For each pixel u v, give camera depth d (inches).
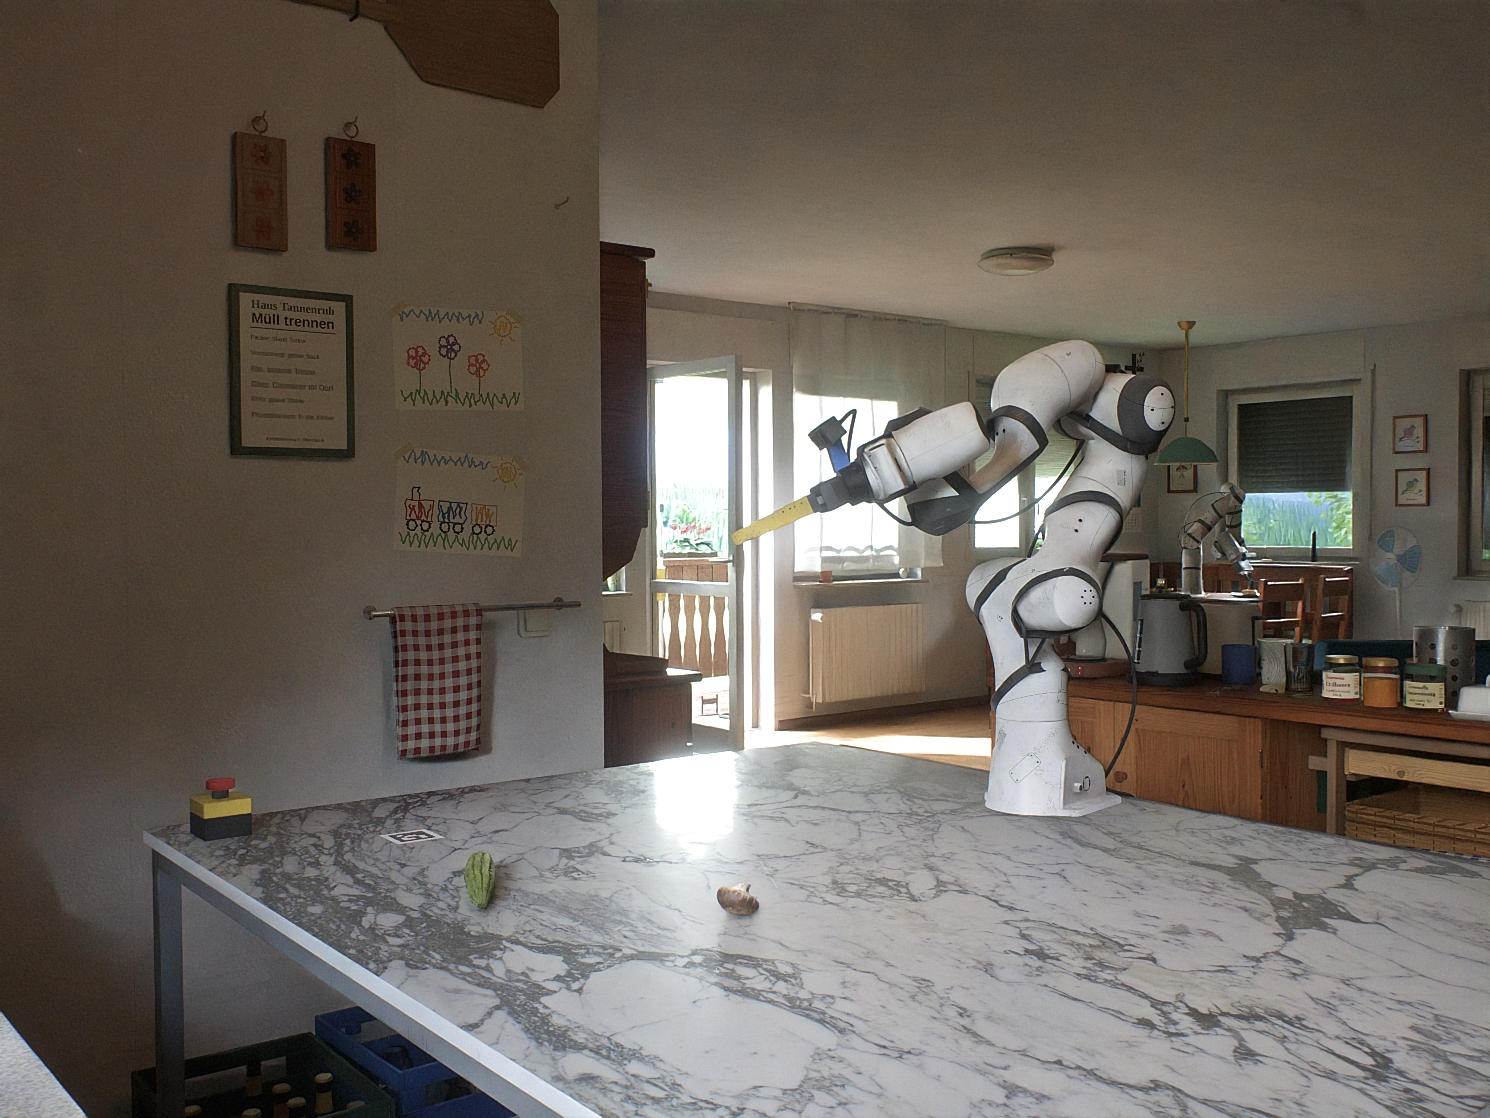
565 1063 46.09
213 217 103.43
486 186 117.40
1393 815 119.49
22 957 96.32
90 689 98.73
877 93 165.61
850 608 339.49
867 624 343.25
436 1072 97.18
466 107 116.11
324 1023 105.26
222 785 79.56
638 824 82.27
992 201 222.39
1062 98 168.01
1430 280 299.43
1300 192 217.44
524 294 119.85
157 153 100.87
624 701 141.32
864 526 355.19
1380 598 373.09
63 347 97.21
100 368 98.74
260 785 106.41
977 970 55.33
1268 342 396.44
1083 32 145.21
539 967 56.02
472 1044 48.61
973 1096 43.27
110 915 99.84
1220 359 407.94
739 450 286.10
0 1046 38.50
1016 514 88.59
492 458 118.18
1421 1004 51.19
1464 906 63.99
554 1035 48.61
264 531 106.23
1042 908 64.07
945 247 259.88
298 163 107.34
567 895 66.77
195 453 102.93
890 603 355.40
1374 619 374.49
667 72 157.39
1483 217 236.46
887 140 186.19
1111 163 198.97
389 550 112.59
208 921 104.16
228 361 104.31
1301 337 388.72
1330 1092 43.42
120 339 99.54
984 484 80.78
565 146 122.11
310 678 108.70
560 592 122.64
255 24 105.09
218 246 103.69
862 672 342.38
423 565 114.46
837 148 190.06
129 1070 100.85
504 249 118.57
